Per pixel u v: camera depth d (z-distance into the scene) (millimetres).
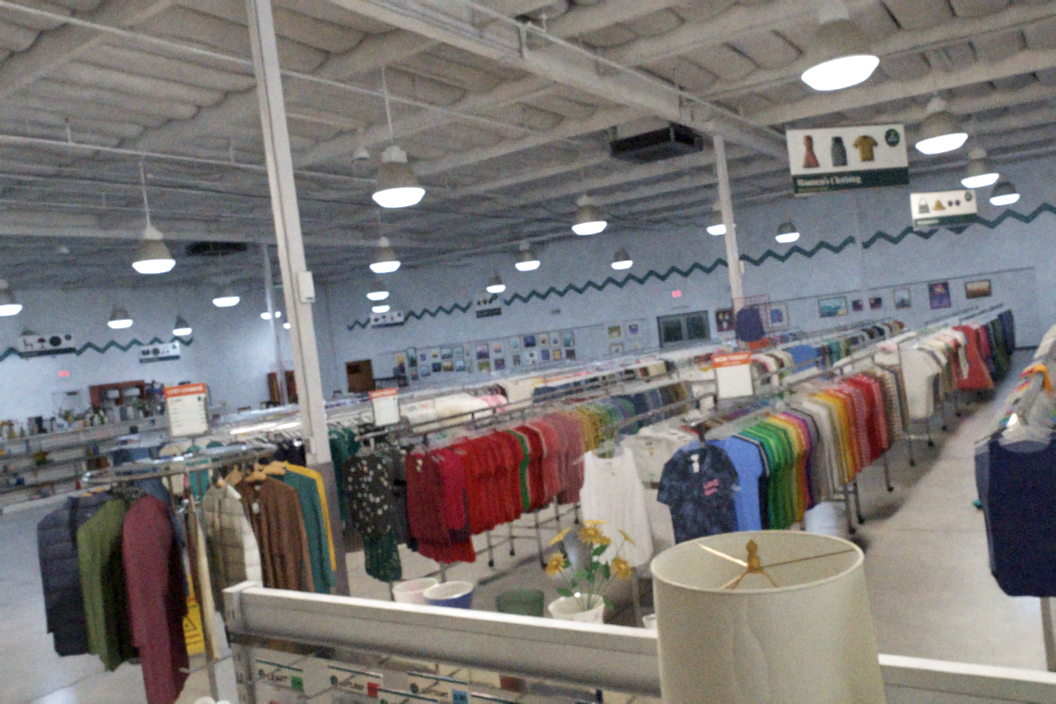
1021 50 11630
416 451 5949
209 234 18564
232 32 8120
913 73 12140
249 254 25387
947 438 10464
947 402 13716
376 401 6226
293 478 4320
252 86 9804
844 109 13052
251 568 3832
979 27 9794
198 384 4314
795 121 15004
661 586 1012
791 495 4997
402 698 1476
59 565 4087
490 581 6717
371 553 6134
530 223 25302
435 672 1597
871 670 960
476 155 14128
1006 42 11035
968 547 6030
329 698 1837
